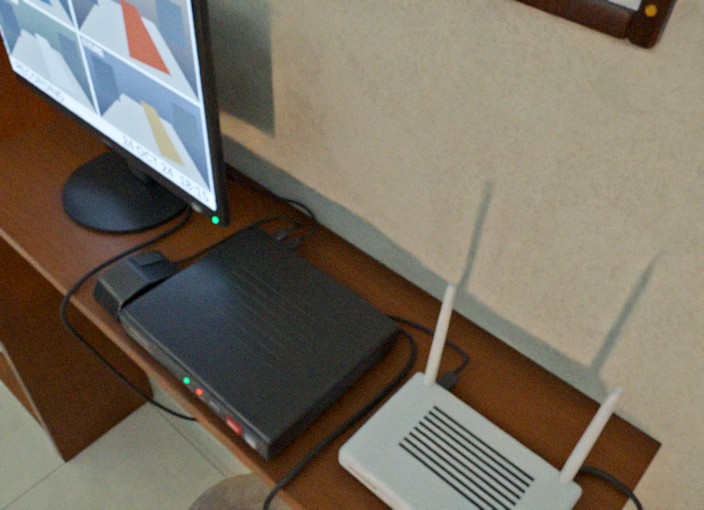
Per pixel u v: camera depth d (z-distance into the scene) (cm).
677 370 67.2
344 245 94.2
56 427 185.2
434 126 72.5
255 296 80.7
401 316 85.3
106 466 196.8
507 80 63.1
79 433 194.4
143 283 83.2
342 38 75.1
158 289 81.0
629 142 57.9
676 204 57.9
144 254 87.8
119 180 100.4
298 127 89.2
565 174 64.1
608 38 54.5
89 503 188.6
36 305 157.2
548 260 71.3
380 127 78.4
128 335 81.4
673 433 71.9
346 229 93.9
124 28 73.1
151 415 209.5
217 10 88.0
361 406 75.5
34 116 131.9
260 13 82.4
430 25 65.9
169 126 77.7
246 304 79.7
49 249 91.4
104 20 75.2
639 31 50.7
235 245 87.0
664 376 68.7
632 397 73.3
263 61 87.0
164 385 78.0
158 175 87.0
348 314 79.3
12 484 191.7
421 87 70.9
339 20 73.9
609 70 55.8
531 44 59.5
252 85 91.4
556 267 71.0
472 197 74.1
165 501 189.9
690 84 51.9
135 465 197.3
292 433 70.0
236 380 72.0
